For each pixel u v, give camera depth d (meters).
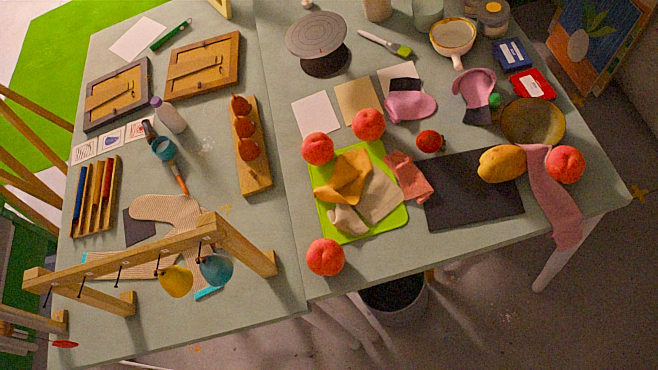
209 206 1.172
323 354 1.698
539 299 1.595
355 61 1.240
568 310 1.548
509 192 0.932
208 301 1.035
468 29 1.157
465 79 1.044
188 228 1.141
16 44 3.618
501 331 1.576
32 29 3.660
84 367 1.041
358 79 1.201
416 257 0.919
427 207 0.964
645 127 1.814
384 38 1.258
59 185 2.551
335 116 1.157
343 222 0.975
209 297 1.039
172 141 1.288
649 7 1.515
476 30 1.189
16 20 3.871
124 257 0.758
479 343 1.576
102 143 1.407
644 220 1.627
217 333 0.990
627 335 1.449
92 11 3.494
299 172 1.099
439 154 1.026
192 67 1.443
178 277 0.772
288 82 1.264
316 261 0.893
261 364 1.736
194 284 1.062
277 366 1.717
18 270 1.455
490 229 0.908
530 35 2.224
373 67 1.212
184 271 0.794
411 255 0.924
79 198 1.277
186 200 1.193
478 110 1.042
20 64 3.405
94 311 1.098
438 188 0.980
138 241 1.171
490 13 1.106
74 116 2.838
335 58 1.243
